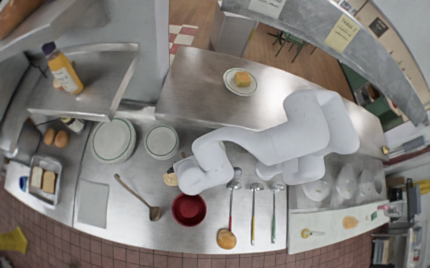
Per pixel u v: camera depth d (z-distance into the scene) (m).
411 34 0.203
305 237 0.786
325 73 3.152
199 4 2.827
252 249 0.726
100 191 0.597
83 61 0.350
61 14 0.081
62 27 0.098
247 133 0.354
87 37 0.311
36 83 0.262
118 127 0.679
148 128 0.776
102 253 1.068
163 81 0.611
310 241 0.808
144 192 0.674
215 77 0.687
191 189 0.377
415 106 0.458
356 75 3.039
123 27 0.325
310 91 0.313
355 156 1.191
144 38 0.381
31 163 0.415
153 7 0.287
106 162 0.602
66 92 0.305
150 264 1.205
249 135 0.351
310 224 0.844
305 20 0.289
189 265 1.317
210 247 0.677
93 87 0.340
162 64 0.532
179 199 0.692
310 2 0.245
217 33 1.769
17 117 0.200
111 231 0.560
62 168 0.523
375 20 2.423
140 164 0.709
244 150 0.893
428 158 1.319
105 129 0.653
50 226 0.885
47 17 0.069
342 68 3.568
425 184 1.505
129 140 0.672
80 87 0.310
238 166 0.852
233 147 0.880
